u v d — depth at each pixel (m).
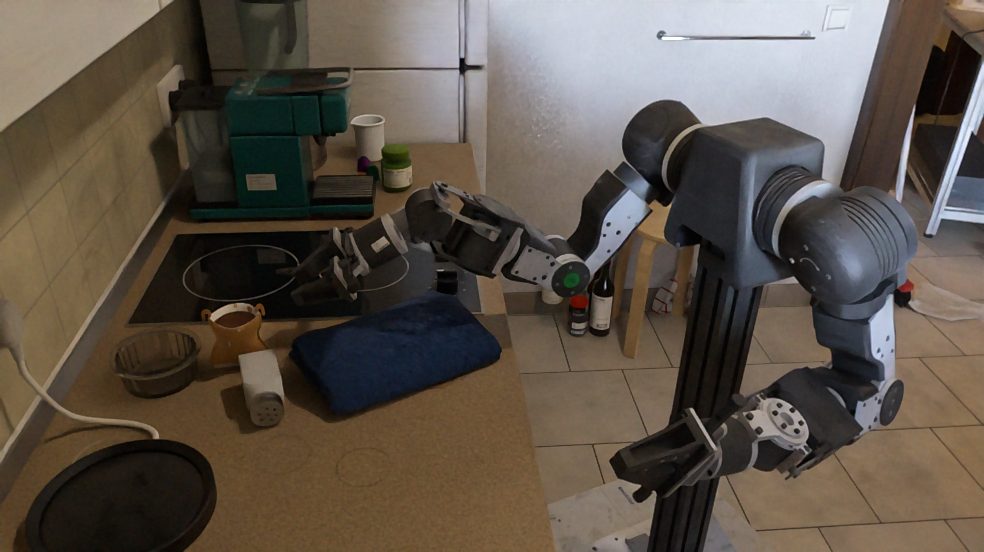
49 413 0.939
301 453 0.898
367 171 1.583
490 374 1.034
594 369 2.549
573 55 2.382
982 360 2.633
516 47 2.354
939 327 2.805
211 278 1.228
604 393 2.441
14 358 0.827
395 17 1.641
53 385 0.962
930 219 3.384
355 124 1.625
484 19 1.660
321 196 1.415
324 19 1.630
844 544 1.940
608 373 2.531
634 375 2.525
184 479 0.838
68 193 1.029
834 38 2.430
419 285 1.221
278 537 0.792
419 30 1.659
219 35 1.627
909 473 2.160
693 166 0.922
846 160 2.645
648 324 2.787
